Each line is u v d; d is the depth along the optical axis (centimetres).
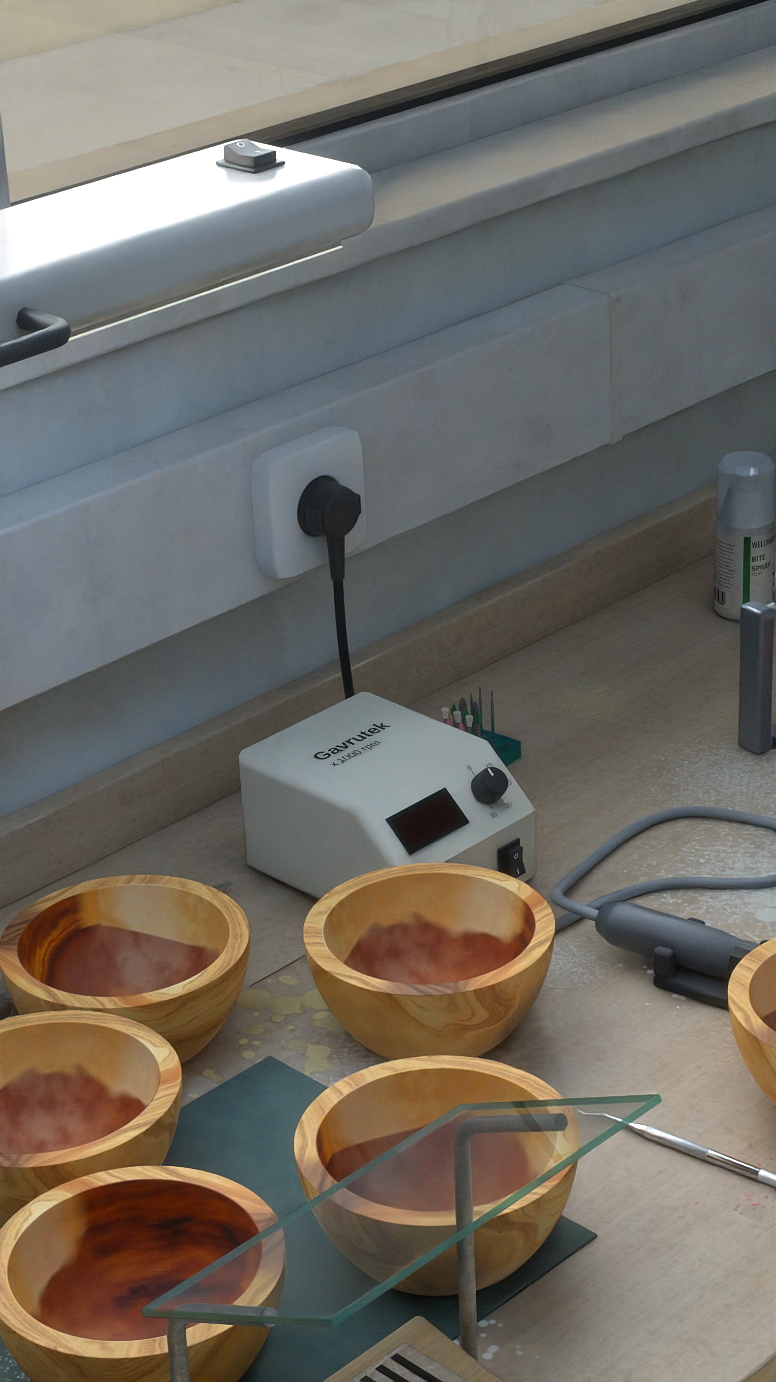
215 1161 141.8
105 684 169.6
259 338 170.5
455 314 183.1
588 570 198.7
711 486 208.7
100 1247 130.5
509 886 153.6
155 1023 145.1
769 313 201.0
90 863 170.5
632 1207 137.1
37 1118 143.2
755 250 197.4
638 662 193.1
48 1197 129.3
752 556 195.7
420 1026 145.2
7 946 150.1
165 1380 119.9
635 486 203.2
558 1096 135.0
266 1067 149.3
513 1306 130.7
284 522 167.6
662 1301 130.5
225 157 130.0
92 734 170.1
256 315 169.7
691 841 170.0
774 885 164.4
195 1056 150.9
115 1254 130.8
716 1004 152.9
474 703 177.8
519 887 153.5
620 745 181.9
